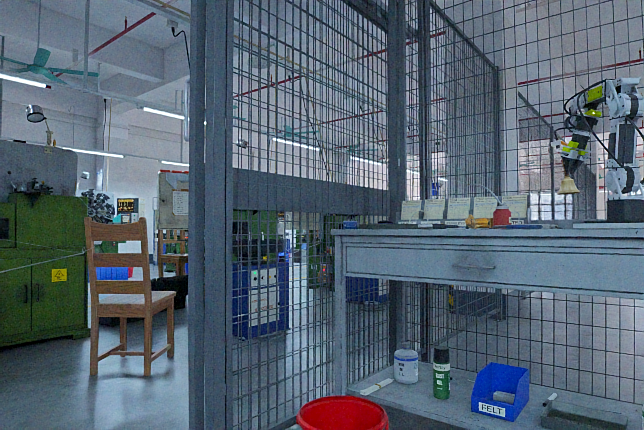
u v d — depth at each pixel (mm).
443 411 1528
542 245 1263
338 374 1736
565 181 1592
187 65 7731
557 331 3672
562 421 1349
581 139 1541
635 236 1105
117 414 2027
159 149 11492
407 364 1805
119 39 7543
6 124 8684
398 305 2167
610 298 5388
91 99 10004
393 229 1570
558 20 7061
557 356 2945
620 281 1143
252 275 3431
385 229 1592
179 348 3186
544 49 6588
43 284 3243
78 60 6793
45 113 9275
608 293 1160
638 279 1117
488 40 4301
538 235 1257
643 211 1278
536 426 1399
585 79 9860
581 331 3660
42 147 3474
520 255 1309
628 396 2212
